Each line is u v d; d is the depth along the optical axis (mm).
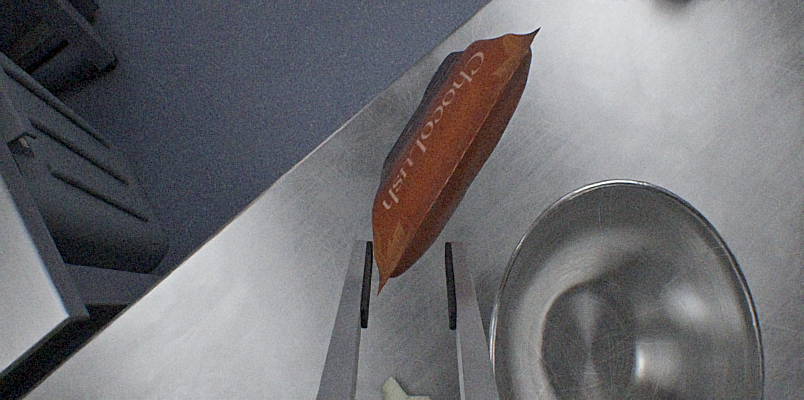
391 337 512
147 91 1425
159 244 1318
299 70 1449
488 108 187
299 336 508
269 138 1430
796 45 557
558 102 540
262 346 506
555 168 534
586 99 541
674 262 495
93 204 965
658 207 472
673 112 544
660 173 538
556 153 535
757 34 556
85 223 920
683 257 488
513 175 531
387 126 529
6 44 1277
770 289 534
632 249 507
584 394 516
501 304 465
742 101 549
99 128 1411
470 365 169
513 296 490
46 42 1200
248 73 1442
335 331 180
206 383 501
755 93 550
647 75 546
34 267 491
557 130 537
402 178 211
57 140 951
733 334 469
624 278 518
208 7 1452
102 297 658
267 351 506
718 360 480
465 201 527
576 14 548
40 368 1354
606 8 550
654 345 515
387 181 224
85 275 644
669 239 488
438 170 198
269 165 1424
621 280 519
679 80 547
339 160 524
